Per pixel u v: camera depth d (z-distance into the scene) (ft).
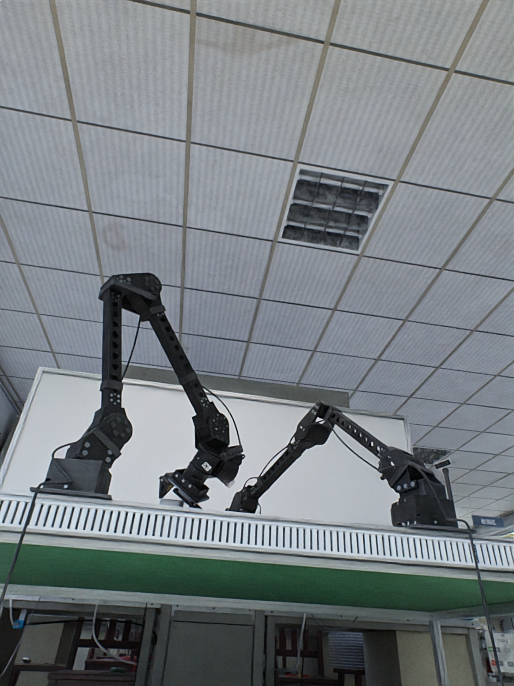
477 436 17.886
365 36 6.510
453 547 2.760
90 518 2.433
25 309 12.197
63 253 10.378
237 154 8.144
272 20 6.396
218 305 11.725
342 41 6.574
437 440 18.355
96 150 8.183
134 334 12.964
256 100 7.320
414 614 6.138
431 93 7.132
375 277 10.629
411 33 6.458
